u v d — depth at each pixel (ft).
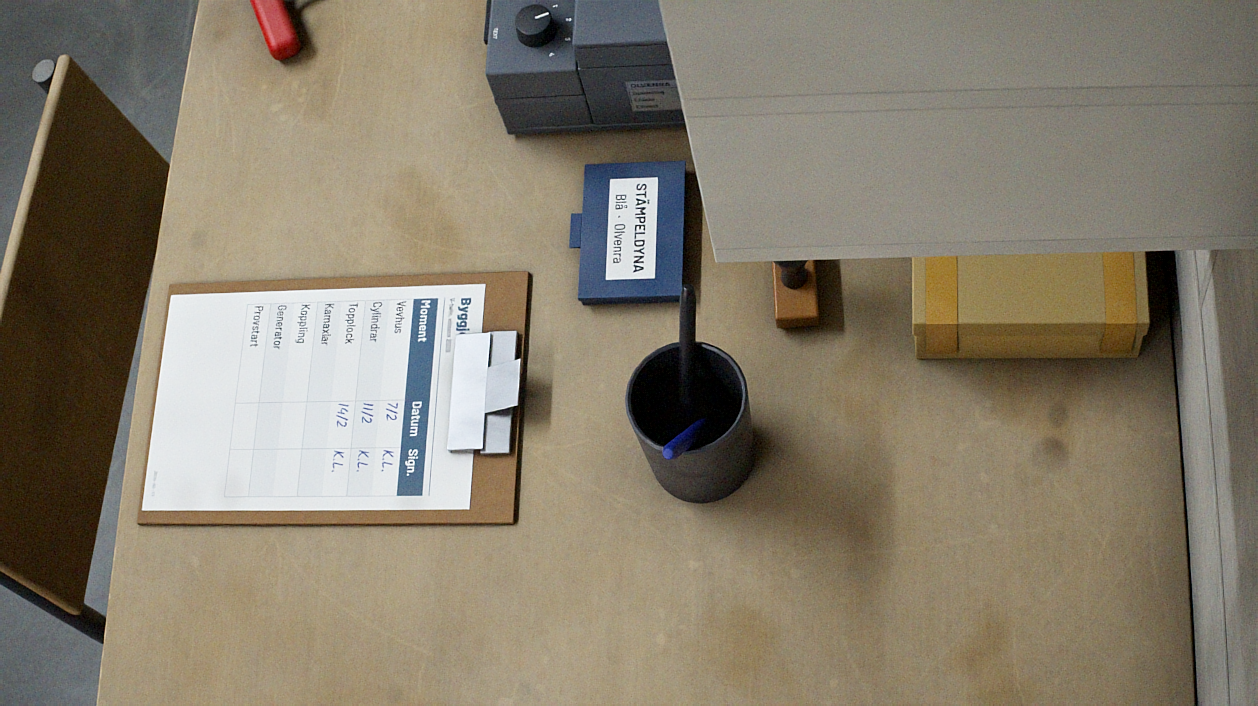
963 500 3.599
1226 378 3.066
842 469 3.659
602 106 3.932
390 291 3.937
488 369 3.811
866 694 3.472
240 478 3.809
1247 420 2.875
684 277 3.872
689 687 3.524
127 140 5.026
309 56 4.228
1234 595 2.998
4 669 6.914
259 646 3.670
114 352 4.956
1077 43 2.062
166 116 7.840
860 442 3.676
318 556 3.732
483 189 4.021
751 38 2.085
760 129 2.261
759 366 3.770
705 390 3.664
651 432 3.672
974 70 2.123
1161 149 2.259
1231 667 3.017
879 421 3.688
